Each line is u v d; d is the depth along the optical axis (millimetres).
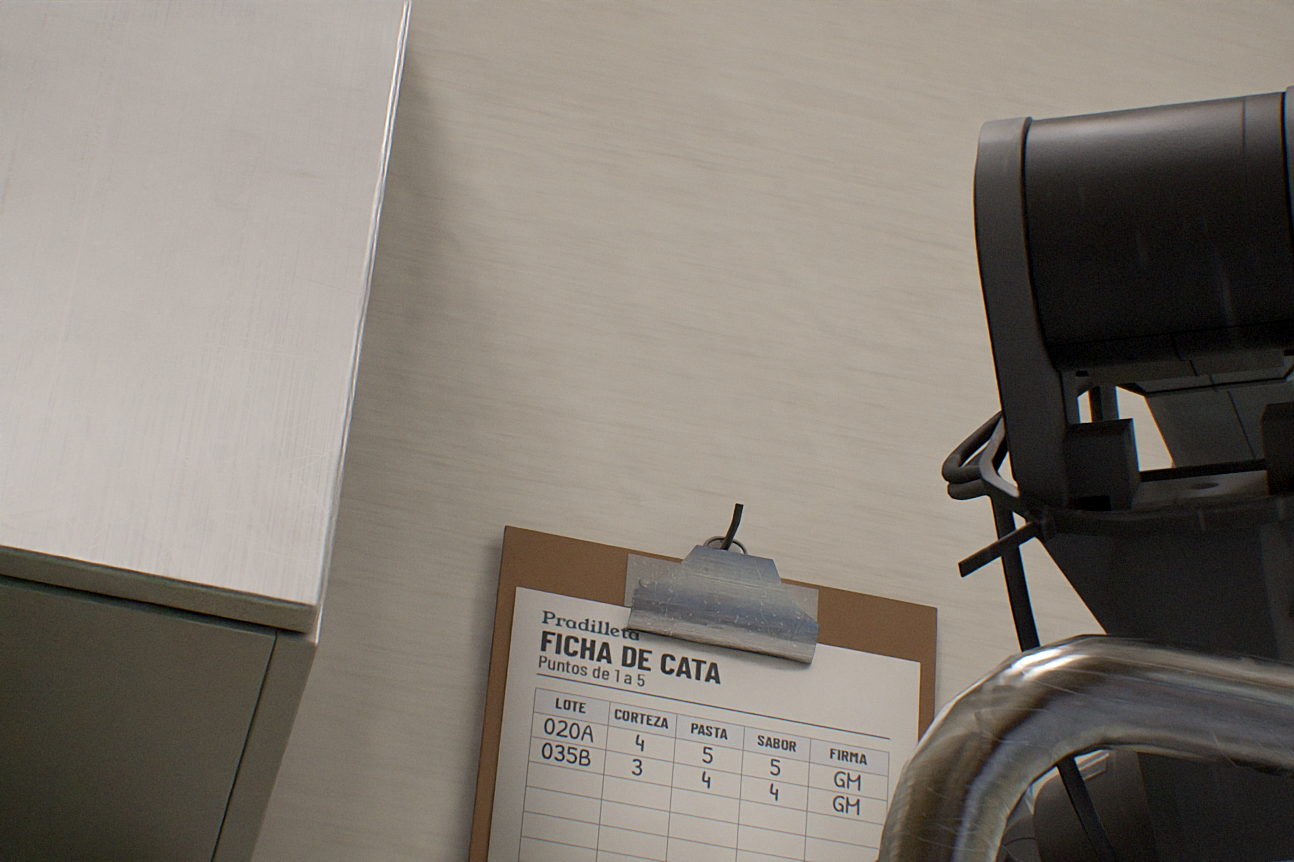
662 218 2011
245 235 1586
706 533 1900
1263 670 775
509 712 1800
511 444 1903
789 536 1911
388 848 1754
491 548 1864
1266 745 773
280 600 1487
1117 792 1120
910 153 2080
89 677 1538
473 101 2027
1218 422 957
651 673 1833
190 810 1623
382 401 1899
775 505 1920
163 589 1484
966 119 2104
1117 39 2169
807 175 2052
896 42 2126
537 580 1850
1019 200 827
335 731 1783
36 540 1476
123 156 1595
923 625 1889
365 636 1818
